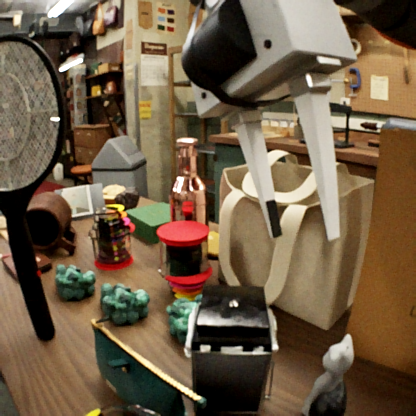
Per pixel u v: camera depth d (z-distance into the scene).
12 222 0.370
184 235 0.525
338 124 2.029
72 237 0.788
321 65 0.176
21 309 0.501
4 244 0.767
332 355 0.274
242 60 0.200
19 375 0.348
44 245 0.699
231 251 0.585
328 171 0.201
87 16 4.241
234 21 0.188
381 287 0.348
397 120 1.363
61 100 0.344
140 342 0.444
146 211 0.865
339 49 0.179
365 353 0.377
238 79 0.218
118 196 0.955
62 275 0.554
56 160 0.365
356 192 0.424
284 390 0.346
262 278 0.542
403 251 0.320
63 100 0.348
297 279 0.491
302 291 0.484
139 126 2.857
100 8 4.085
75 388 0.345
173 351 0.427
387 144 0.310
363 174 1.477
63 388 0.342
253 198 0.489
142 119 2.863
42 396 0.321
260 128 0.270
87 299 0.548
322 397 0.222
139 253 0.733
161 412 0.276
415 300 0.315
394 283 0.334
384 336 0.353
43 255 0.675
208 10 0.228
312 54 0.169
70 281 0.525
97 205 0.977
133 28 2.577
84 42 4.638
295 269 0.493
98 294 0.566
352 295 0.502
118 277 0.627
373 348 0.367
